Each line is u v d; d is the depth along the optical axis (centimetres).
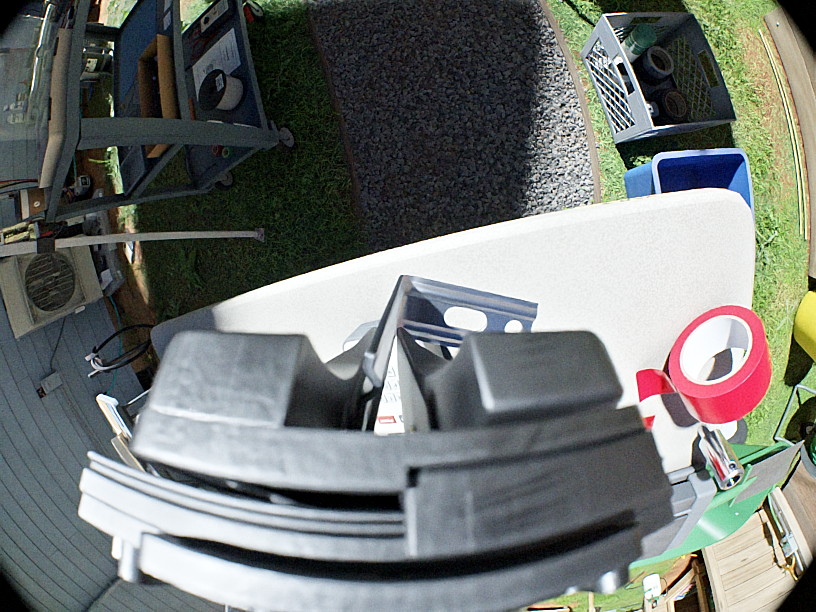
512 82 75.8
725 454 18.2
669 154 47.6
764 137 43.3
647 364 25.6
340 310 34.7
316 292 34.9
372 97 90.3
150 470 118.2
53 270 144.8
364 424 6.0
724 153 40.2
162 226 147.0
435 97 85.1
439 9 70.9
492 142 85.7
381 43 81.1
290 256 121.7
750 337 14.0
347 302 34.1
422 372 7.4
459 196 95.5
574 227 24.1
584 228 23.8
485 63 75.3
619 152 72.6
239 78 79.4
